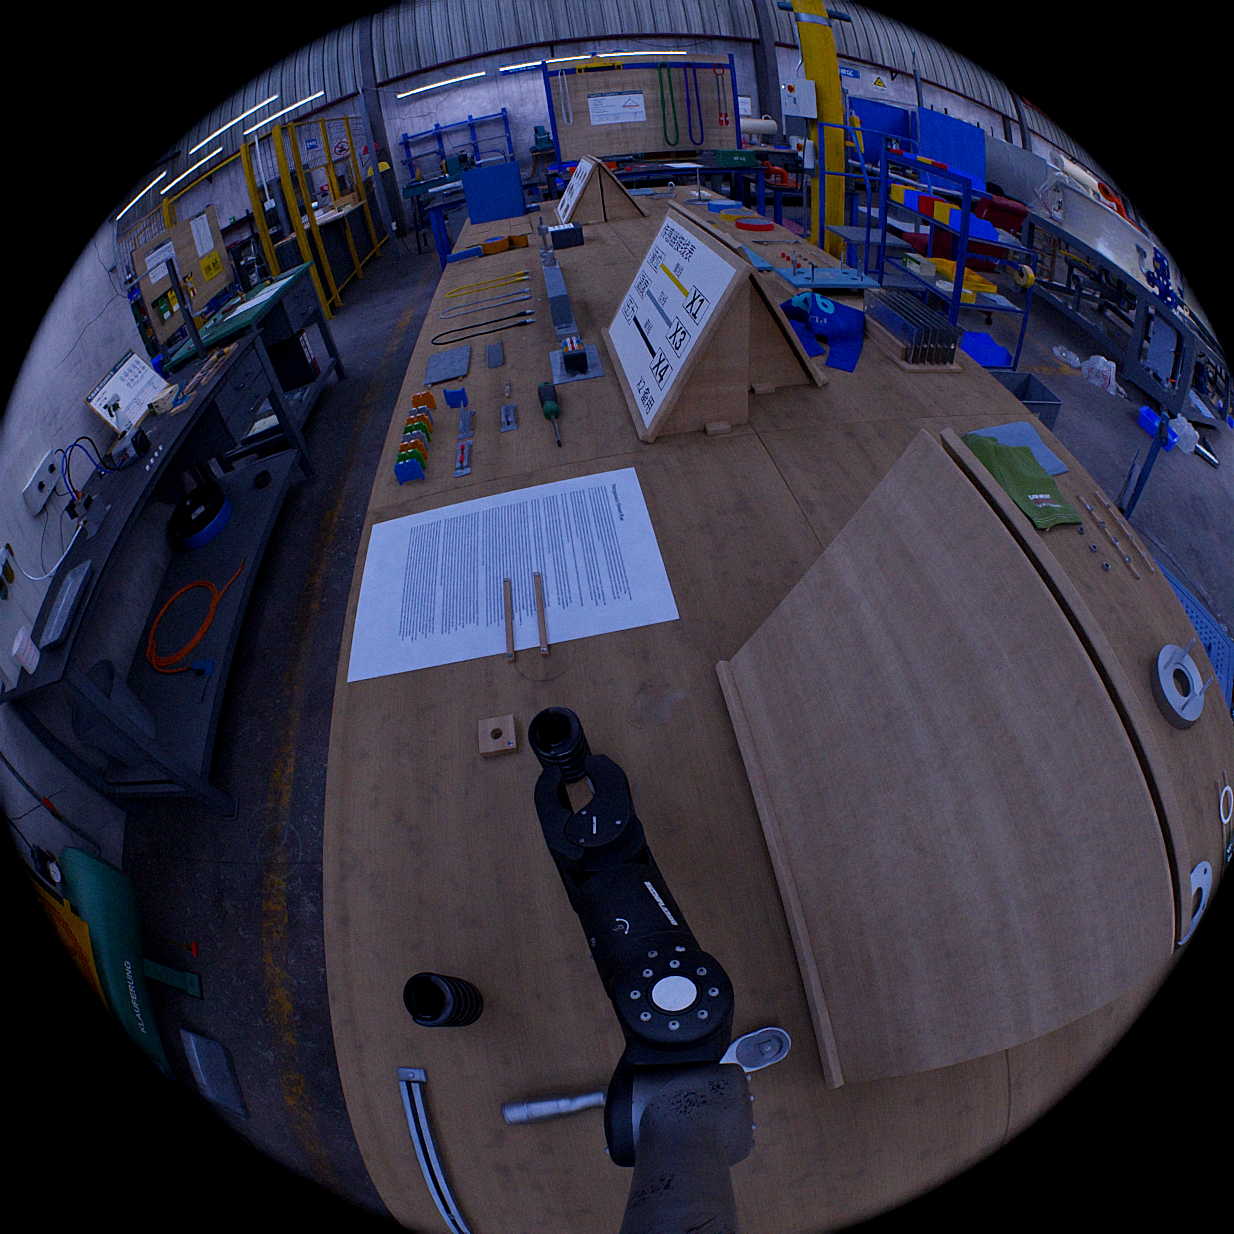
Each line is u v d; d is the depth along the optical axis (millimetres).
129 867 1232
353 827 549
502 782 574
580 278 1482
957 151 2905
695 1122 172
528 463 903
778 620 553
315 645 1766
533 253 1745
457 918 484
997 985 254
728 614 679
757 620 670
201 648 1577
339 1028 403
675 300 871
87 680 862
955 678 358
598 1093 351
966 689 348
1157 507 1810
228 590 1736
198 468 2179
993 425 891
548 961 455
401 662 681
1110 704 242
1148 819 195
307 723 1575
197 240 1846
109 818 1257
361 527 2120
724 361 820
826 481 813
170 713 1417
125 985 666
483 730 601
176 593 1762
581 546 771
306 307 2508
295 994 1045
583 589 724
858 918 389
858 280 1261
